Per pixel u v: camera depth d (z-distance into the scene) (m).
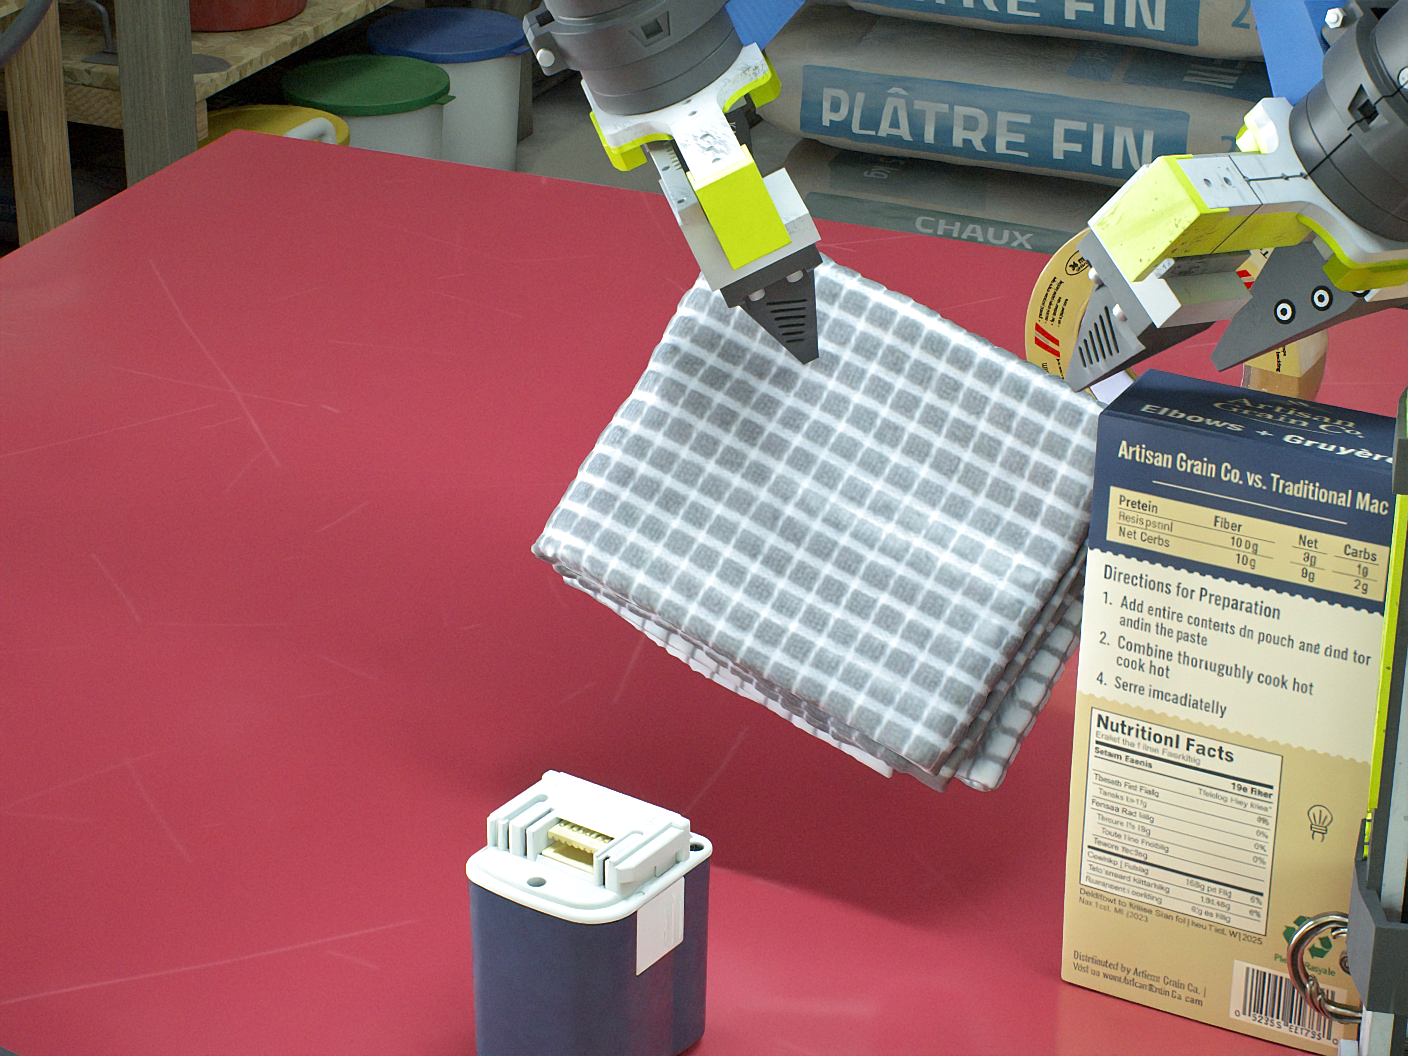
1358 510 0.988
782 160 4.348
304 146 1.898
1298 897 1.047
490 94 4.175
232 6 3.809
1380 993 0.746
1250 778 1.039
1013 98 2.749
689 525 1.132
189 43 3.610
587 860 1.026
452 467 1.489
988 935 1.134
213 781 1.227
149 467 1.486
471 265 1.723
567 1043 1.027
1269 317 1.076
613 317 1.658
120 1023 1.081
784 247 1.078
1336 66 0.972
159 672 1.306
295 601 1.364
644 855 1.013
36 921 1.138
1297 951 0.975
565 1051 1.029
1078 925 1.094
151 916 1.141
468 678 1.303
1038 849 1.187
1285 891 1.049
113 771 1.234
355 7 3.934
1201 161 0.950
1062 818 1.207
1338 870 1.037
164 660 1.316
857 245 1.755
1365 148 0.963
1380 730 0.744
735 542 1.126
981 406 1.121
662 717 1.275
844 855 1.182
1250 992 1.071
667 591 1.125
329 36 4.772
